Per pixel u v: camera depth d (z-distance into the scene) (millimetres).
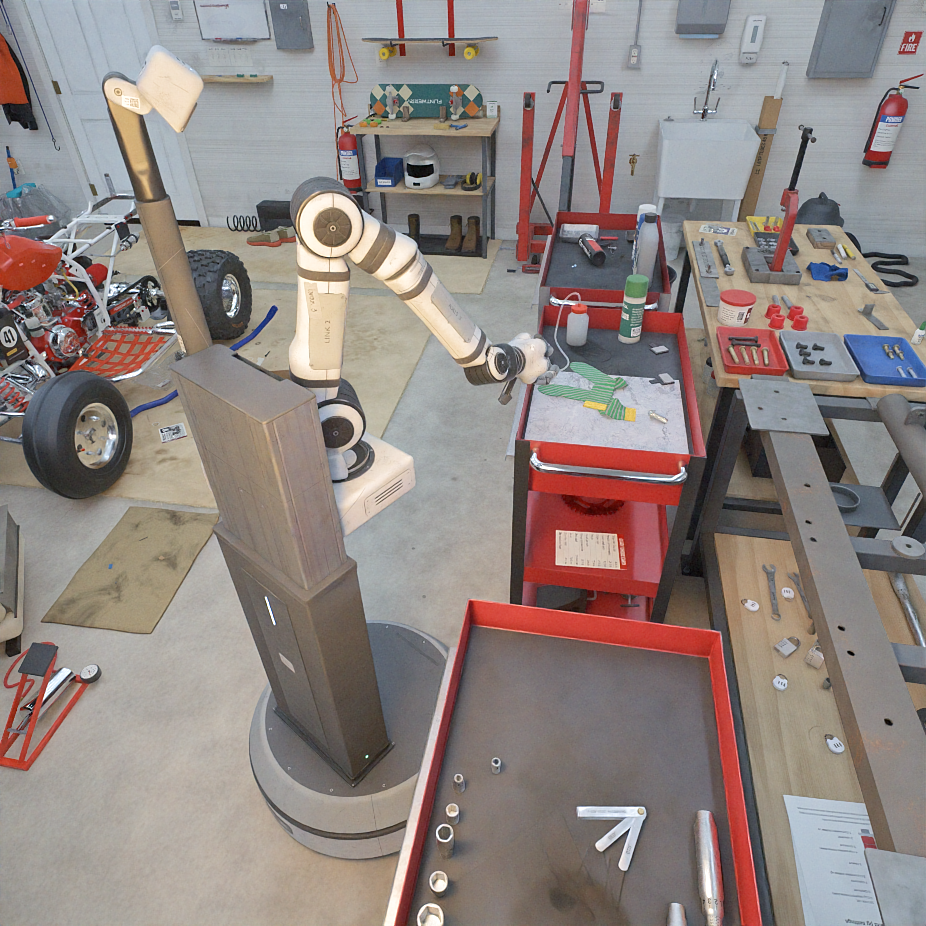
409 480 1289
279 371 3274
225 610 2287
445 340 1167
